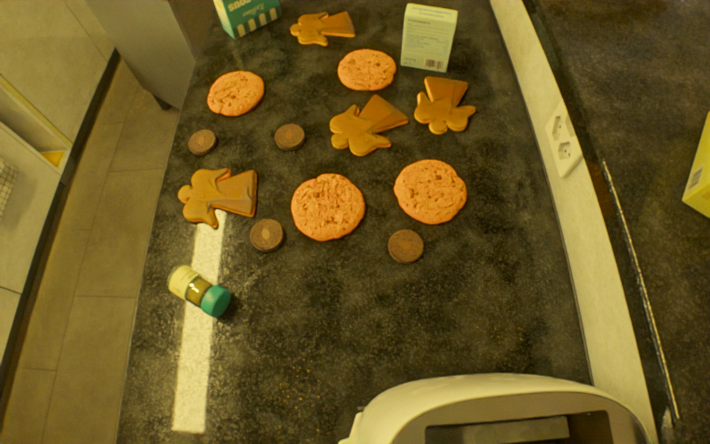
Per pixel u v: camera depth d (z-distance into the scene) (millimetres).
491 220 510
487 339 443
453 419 257
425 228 507
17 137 1292
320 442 400
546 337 441
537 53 538
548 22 394
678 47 377
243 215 523
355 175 545
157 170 1648
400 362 436
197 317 464
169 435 404
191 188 534
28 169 1347
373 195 530
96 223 1543
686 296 258
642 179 303
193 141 571
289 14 711
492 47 657
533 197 523
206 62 661
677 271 267
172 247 506
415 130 576
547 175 534
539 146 557
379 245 499
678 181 301
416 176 525
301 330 456
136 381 430
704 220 284
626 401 352
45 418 1203
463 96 605
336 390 425
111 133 1757
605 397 255
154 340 452
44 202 1433
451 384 310
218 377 433
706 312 252
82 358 1298
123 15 1153
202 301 436
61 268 1456
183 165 563
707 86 351
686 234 280
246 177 537
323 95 612
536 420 306
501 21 669
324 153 562
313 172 549
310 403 419
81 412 1214
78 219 1555
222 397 423
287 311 466
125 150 1706
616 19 398
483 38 668
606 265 396
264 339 452
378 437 268
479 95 605
